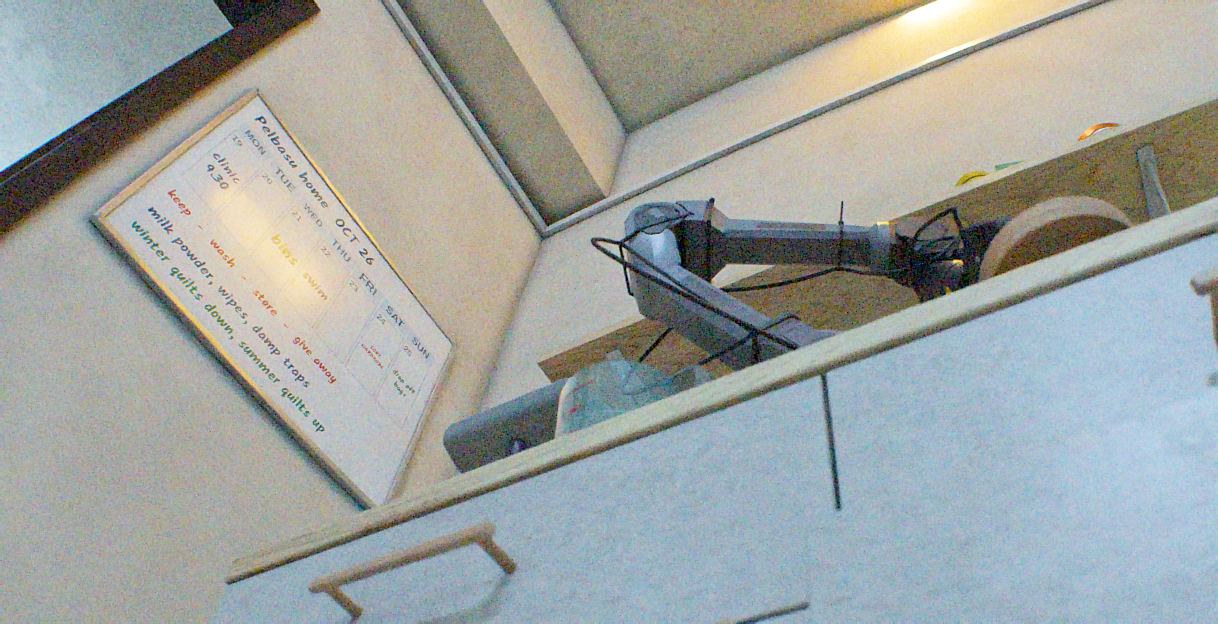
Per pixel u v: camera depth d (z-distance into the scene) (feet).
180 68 3.841
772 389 1.614
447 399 5.311
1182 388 1.143
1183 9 5.183
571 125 7.129
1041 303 1.422
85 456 2.871
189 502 3.270
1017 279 1.479
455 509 1.830
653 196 6.905
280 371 3.968
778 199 5.776
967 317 1.489
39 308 2.850
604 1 7.669
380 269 5.005
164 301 3.435
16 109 7.059
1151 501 0.843
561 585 1.479
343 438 4.251
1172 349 1.204
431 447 4.995
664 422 1.680
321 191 4.678
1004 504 0.938
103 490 2.903
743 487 1.445
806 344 2.172
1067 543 0.860
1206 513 0.799
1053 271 1.448
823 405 1.507
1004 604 0.845
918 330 1.515
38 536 2.603
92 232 3.167
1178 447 0.872
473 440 2.848
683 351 4.111
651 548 1.441
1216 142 3.257
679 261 2.619
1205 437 0.863
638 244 2.659
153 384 3.271
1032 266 1.486
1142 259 1.390
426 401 5.033
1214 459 0.838
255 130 4.270
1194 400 0.905
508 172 7.049
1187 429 0.883
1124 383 1.205
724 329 2.363
